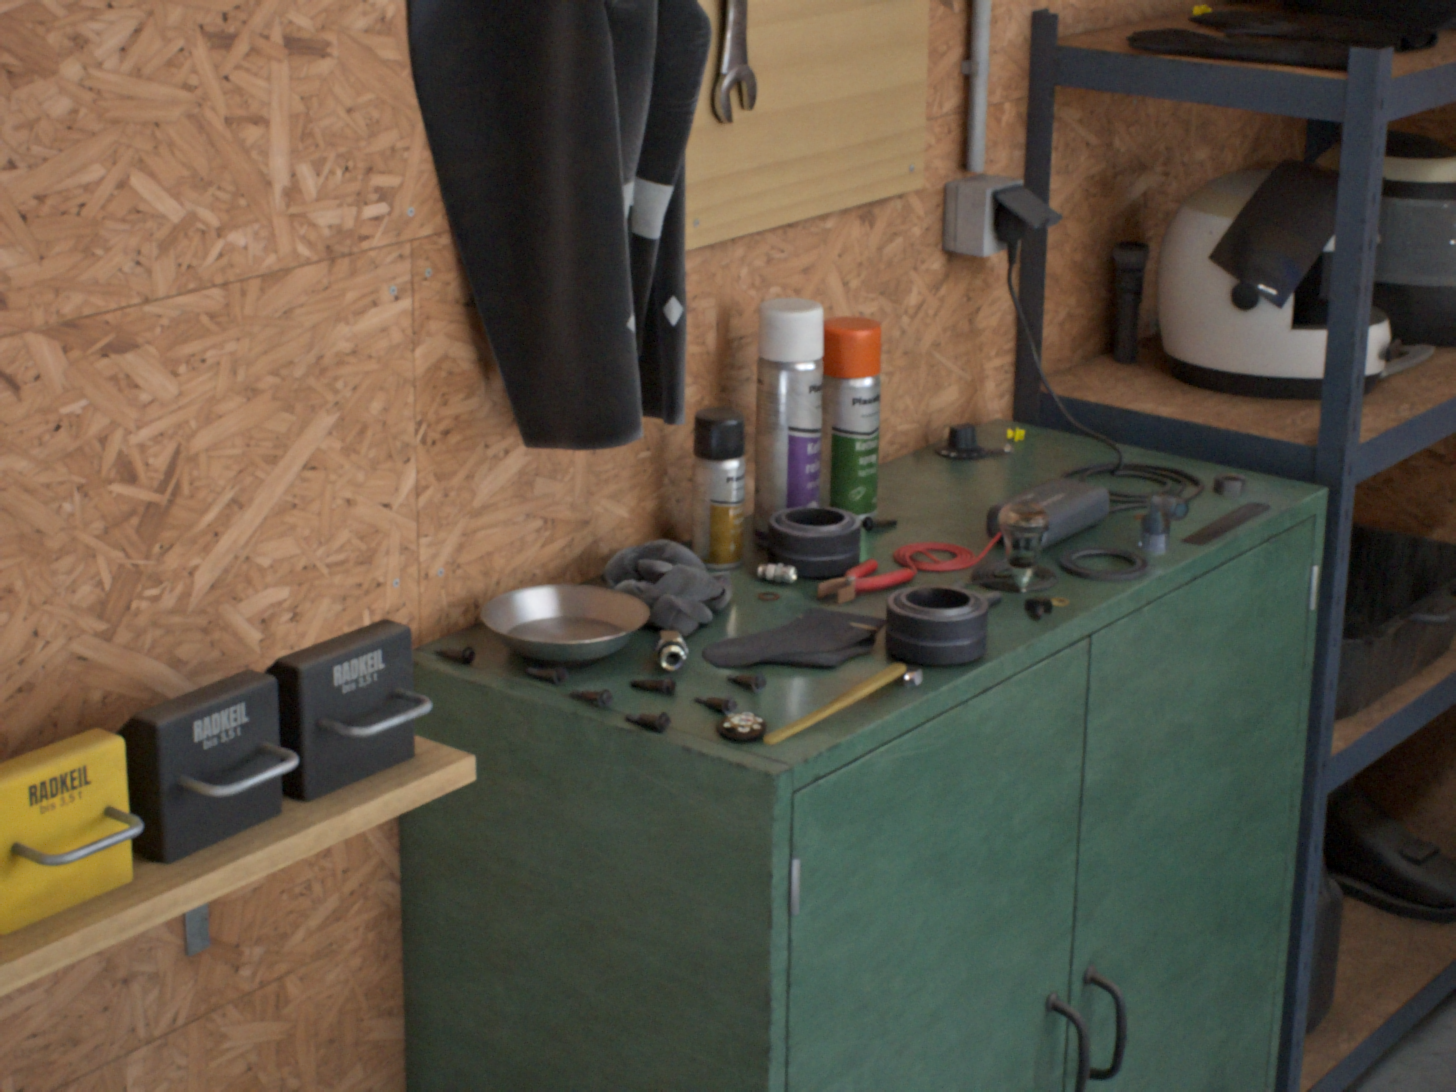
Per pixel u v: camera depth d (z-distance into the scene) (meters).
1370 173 2.878
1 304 2.015
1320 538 2.966
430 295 2.384
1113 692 2.647
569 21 2.293
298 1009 2.436
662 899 2.312
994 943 2.558
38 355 2.052
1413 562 3.499
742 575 2.657
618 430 2.386
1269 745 2.971
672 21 2.333
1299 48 2.935
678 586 2.512
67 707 2.147
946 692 2.391
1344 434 2.969
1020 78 3.086
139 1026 2.281
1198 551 2.745
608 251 2.336
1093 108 3.231
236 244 2.189
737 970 2.279
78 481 2.109
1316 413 3.122
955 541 2.764
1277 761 2.997
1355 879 3.795
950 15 2.946
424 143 2.338
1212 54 2.975
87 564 2.133
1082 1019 2.659
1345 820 3.773
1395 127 3.697
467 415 2.455
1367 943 3.654
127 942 2.251
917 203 2.970
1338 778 3.155
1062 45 3.069
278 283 2.235
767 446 2.708
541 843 2.385
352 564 2.374
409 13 2.287
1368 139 2.867
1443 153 3.398
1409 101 2.928
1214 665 2.817
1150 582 2.662
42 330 2.050
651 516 2.704
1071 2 3.141
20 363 2.040
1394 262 3.572
